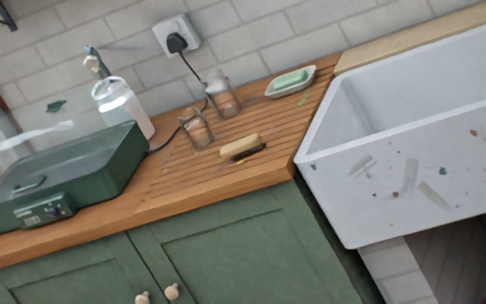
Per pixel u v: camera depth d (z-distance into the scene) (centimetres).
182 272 333.4
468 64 326.0
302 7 346.5
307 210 313.4
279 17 349.7
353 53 344.3
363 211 308.6
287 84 340.9
